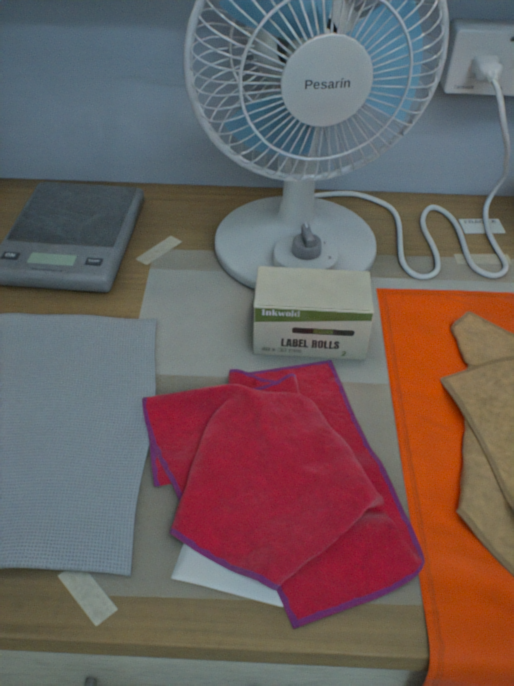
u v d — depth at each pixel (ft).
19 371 2.083
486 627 1.548
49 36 2.543
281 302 2.061
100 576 1.632
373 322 2.307
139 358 2.144
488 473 1.828
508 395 2.004
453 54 2.412
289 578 1.625
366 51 1.854
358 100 1.941
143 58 2.585
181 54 2.569
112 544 1.693
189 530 1.684
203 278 2.465
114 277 2.416
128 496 1.775
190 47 1.908
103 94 2.690
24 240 2.474
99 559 1.656
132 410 1.981
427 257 2.578
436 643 1.518
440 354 2.196
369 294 2.095
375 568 1.632
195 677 1.709
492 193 2.739
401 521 1.743
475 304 2.379
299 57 1.833
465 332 2.221
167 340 2.227
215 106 2.705
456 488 1.825
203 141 2.811
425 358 2.181
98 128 2.791
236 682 1.721
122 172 2.928
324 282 2.134
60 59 2.601
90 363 2.118
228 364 2.152
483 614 1.573
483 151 2.789
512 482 1.811
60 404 1.994
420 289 2.434
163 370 2.129
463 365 2.161
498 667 1.501
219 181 2.938
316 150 2.293
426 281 2.473
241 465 1.810
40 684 1.789
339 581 1.623
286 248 2.403
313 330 2.098
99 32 2.525
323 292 2.099
